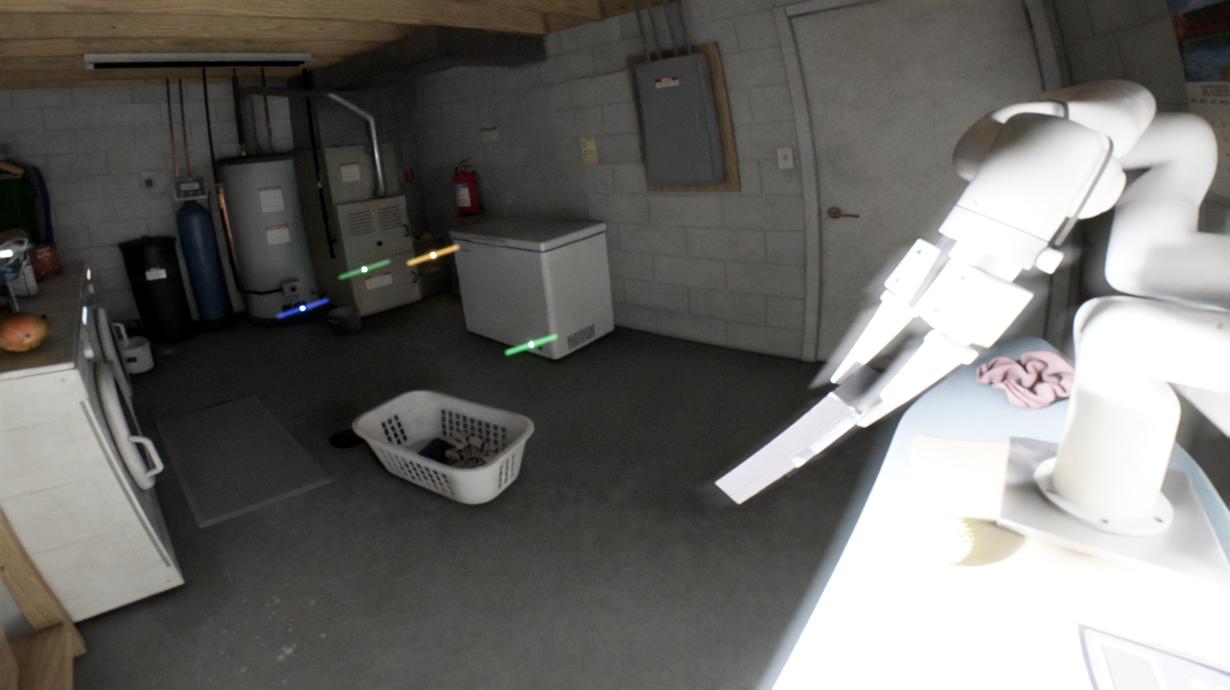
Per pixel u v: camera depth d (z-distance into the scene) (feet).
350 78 10.325
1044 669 0.453
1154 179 1.044
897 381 0.831
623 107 8.484
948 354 0.747
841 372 1.067
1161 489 0.737
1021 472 1.046
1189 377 0.666
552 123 9.761
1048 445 1.115
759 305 6.630
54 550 2.144
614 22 8.466
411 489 4.284
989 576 0.738
